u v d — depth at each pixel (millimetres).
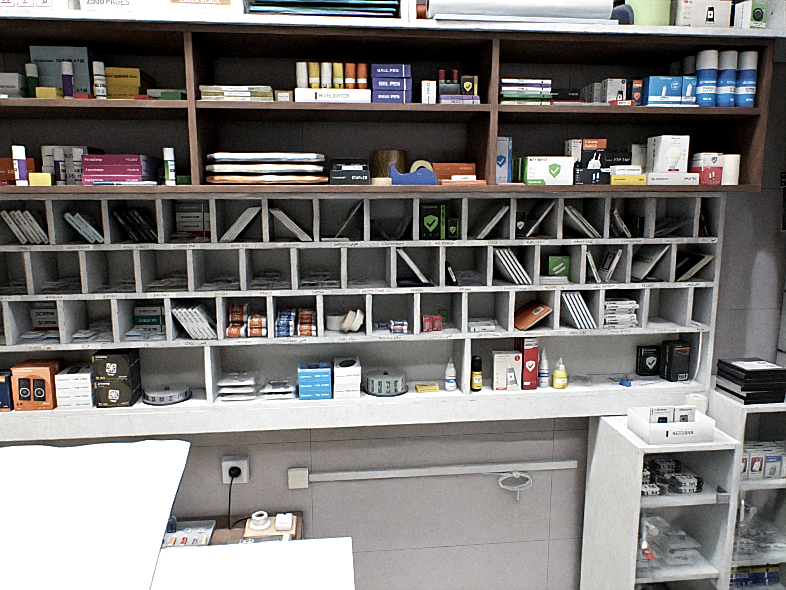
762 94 1575
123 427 1646
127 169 1481
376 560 1970
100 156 1470
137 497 362
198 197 1568
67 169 1532
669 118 1661
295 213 1753
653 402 1803
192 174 1453
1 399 1607
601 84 1638
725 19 1520
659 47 1566
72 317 1633
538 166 1555
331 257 1785
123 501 352
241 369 1812
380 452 1909
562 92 1627
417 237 1647
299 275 1749
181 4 1382
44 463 371
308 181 1498
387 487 1931
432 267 1785
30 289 1562
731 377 1748
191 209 1664
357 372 1700
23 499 330
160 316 1701
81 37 1450
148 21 1379
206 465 1855
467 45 1539
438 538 1980
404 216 1768
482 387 1806
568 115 1589
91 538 311
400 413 1724
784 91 1853
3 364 1736
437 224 1661
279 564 594
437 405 1732
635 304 1758
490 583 2029
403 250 1804
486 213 1768
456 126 1765
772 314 1975
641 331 1762
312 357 1829
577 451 1982
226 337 1663
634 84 1565
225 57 1668
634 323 1767
